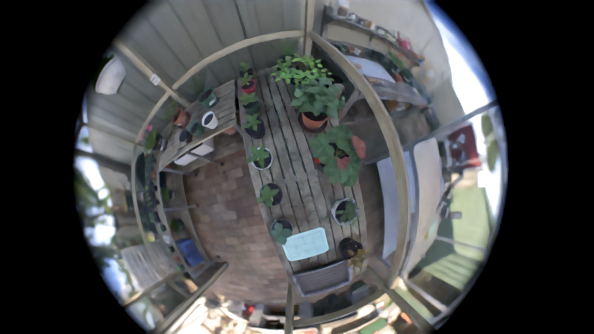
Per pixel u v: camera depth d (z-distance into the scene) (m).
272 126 0.686
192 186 1.408
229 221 1.343
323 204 0.626
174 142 0.711
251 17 0.255
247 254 1.277
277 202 0.556
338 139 0.431
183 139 0.624
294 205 0.629
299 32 0.455
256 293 1.145
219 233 1.318
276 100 0.710
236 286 1.165
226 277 1.195
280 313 0.968
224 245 1.293
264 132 0.653
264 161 0.582
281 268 1.243
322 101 0.421
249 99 0.554
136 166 0.512
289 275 0.566
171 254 0.549
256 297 1.122
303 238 0.601
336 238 0.597
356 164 0.441
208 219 1.345
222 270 1.020
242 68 0.628
